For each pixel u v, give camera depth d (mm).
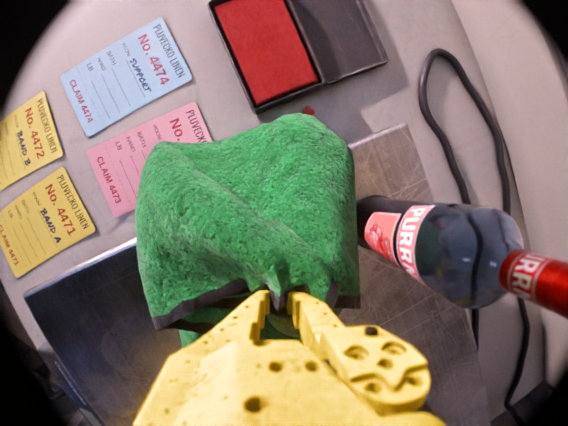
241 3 227
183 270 150
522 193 292
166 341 196
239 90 249
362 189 202
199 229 132
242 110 252
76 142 235
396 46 262
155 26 232
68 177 236
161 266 150
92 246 248
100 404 195
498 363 324
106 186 242
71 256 246
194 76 243
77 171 238
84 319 187
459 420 241
